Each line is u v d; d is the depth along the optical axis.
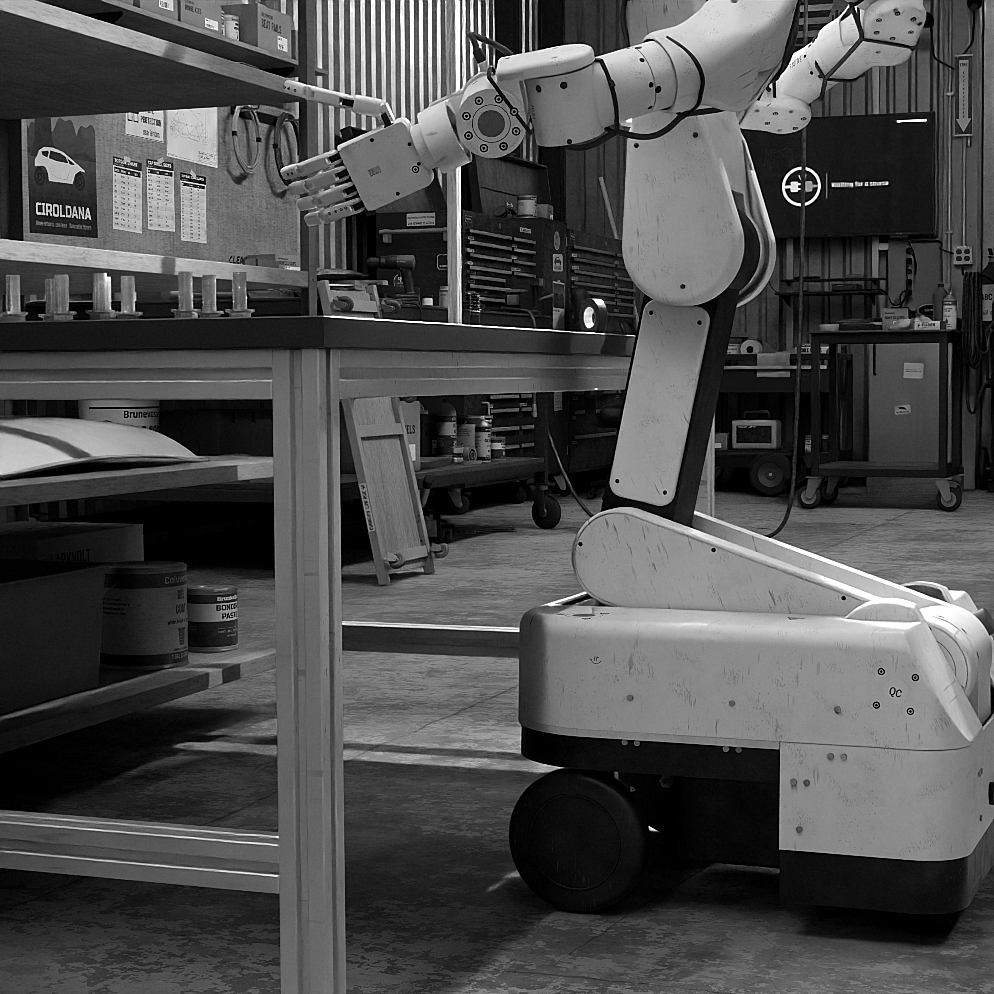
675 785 2.892
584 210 12.612
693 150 2.538
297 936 1.951
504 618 5.593
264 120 8.816
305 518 1.919
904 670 2.329
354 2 10.021
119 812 3.122
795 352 11.586
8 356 2.020
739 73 2.216
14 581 3.187
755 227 2.687
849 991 2.193
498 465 8.244
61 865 2.035
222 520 8.645
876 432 11.231
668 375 2.624
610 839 2.497
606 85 2.152
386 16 10.404
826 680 2.364
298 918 1.953
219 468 3.693
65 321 1.983
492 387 2.376
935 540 8.105
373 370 2.060
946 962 2.298
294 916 1.949
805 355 11.511
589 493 10.924
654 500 2.642
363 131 9.922
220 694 4.281
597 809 2.501
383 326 2.029
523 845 2.537
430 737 3.758
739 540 2.720
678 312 2.614
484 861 2.795
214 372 1.955
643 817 2.498
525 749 2.568
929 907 2.338
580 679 2.480
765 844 2.542
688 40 2.190
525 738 2.568
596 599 2.638
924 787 2.328
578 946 2.375
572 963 2.306
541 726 2.521
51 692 3.340
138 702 3.430
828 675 2.363
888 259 11.826
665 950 2.356
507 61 2.157
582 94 2.136
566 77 2.123
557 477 11.169
